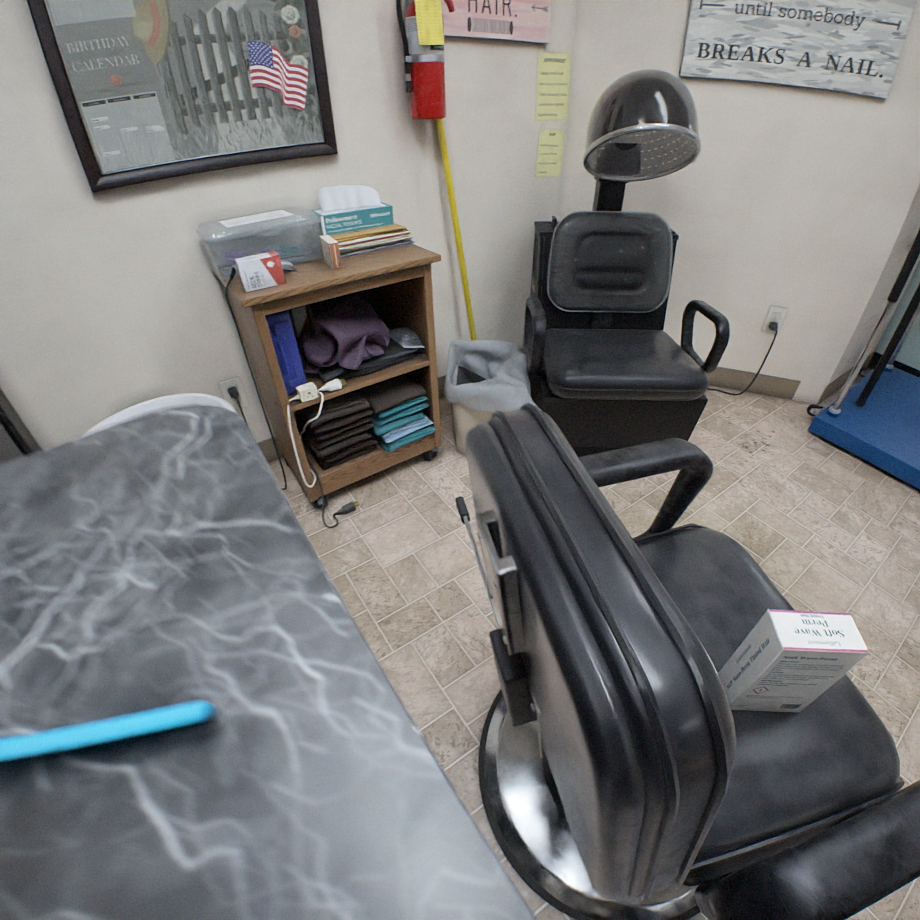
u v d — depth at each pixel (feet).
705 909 1.275
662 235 5.087
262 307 3.507
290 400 4.142
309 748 0.445
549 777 2.896
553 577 0.983
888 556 4.311
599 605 0.899
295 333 4.934
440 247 5.460
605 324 5.727
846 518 4.736
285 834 0.387
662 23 4.464
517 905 0.345
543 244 5.384
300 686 0.495
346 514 4.997
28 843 0.365
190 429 0.884
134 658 0.518
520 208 5.781
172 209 3.745
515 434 1.323
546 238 5.349
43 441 4.096
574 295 5.405
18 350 3.603
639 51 4.713
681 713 0.758
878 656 3.518
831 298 5.578
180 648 0.529
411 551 4.585
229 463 0.798
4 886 0.336
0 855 0.354
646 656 0.813
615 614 0.884
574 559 0.999
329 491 4.933
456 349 5.900
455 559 4.496
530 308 4.857
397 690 3.520
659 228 5.059
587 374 4.574
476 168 5.141
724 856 1.448
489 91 4.702
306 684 0.496
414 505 5.080
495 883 0.358
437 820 0.396
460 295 6.014
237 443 0.843
